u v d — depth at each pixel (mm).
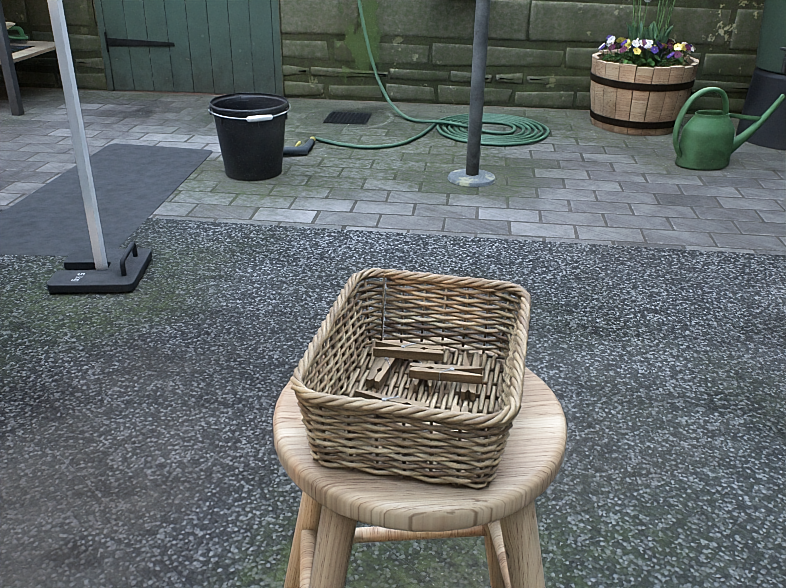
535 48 3660
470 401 758
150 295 1934
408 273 830
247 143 2657
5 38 3378
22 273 2039
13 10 3883
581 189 2710
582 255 2189
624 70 3233
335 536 690
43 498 1274
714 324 1835
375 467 655
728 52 3563
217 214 2444
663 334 1789
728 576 1142
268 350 1703
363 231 2330
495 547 944
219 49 3842
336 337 756
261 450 1392
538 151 3117
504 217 2455
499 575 1060
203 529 1215
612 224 2407
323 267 2096
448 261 2141
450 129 3350
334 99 3892
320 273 2061
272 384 1583
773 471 1357
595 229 2374
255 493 1291
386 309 849
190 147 3112
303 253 2178
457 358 831
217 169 2857
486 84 3765
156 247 2203
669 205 2575
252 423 1464
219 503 1268
